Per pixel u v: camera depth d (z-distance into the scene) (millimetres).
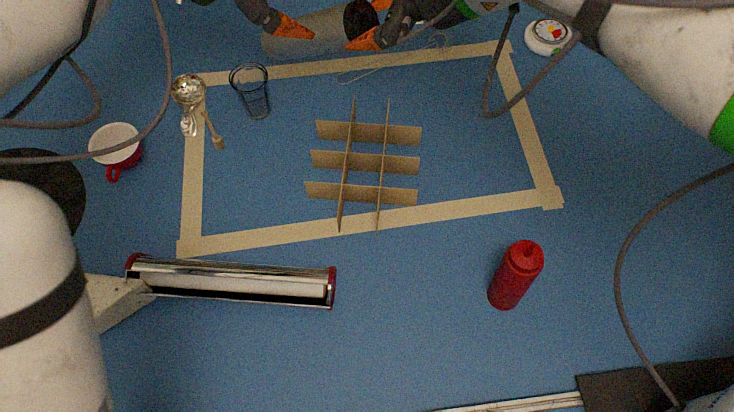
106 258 944
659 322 872
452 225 962
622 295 895
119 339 875
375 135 1029
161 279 863
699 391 796
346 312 889
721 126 370
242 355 858
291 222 971
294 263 933
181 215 982
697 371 810
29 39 559
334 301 898
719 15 353
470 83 1120
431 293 902
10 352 321
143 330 881
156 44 1189
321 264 931
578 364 843
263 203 991
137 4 1250
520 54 1156
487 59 1151
